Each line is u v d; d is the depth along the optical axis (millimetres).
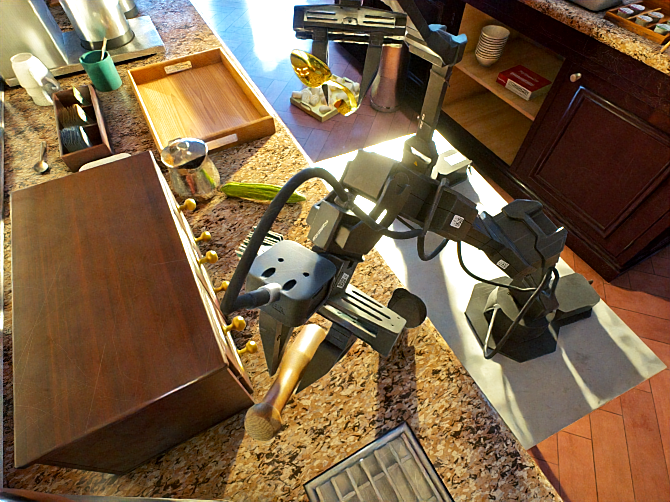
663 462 1310
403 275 918
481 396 570
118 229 503
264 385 578
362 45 2874
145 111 929
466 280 909
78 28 1100
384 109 2536
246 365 597
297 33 500
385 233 273
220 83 1081
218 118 980
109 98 1050
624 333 827
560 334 825
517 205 507
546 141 1768
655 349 1555
